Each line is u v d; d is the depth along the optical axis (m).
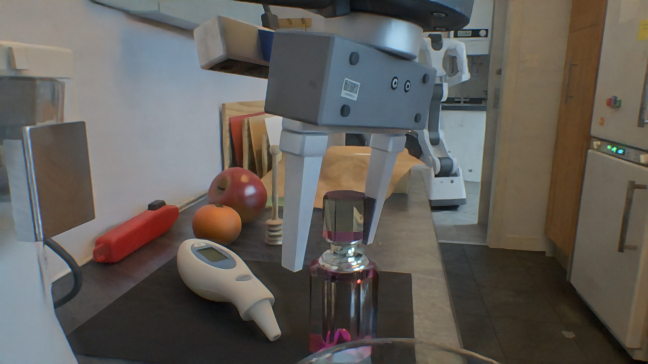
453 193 3.828
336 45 0.186
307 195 0.219
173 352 0.280
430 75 0.268
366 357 0.277
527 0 2.640
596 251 1.974
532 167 2.830
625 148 1.784
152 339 0.295
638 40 1.699
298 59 0.195
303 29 2.881
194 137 0.639
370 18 0.210
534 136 2.789
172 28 0.565
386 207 0.630
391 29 0.212
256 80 0.899
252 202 0.518
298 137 0.203
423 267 0.419
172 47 0.567
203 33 0.253
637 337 1.675
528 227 2.911
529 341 1.869
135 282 0.382
